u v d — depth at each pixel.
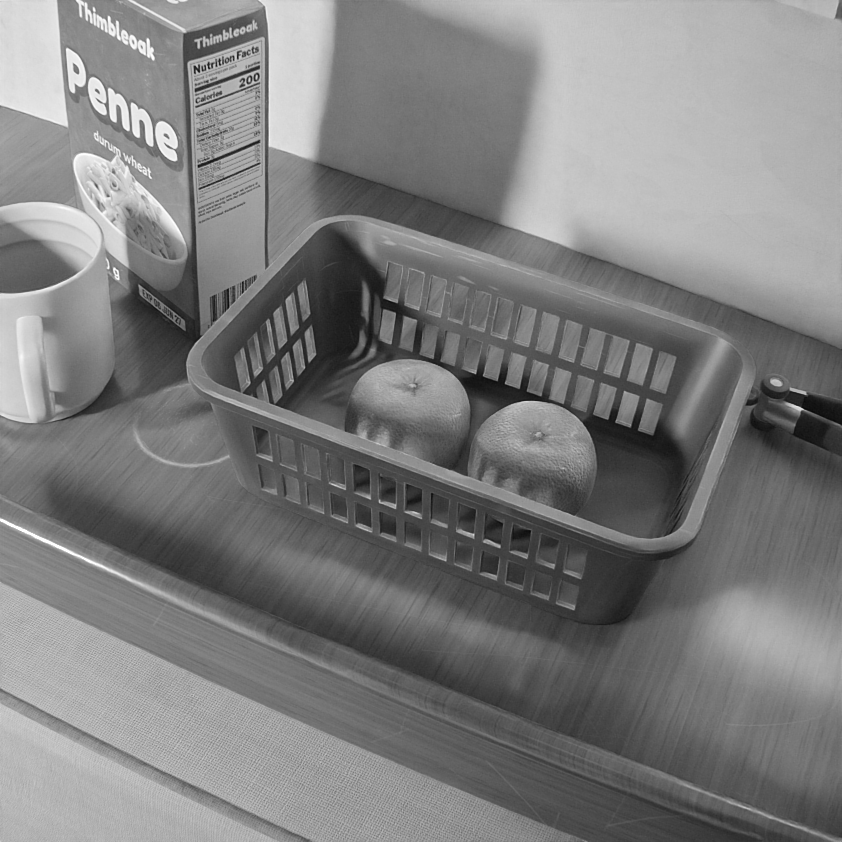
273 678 0.508
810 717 0.520
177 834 0.515
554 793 0.475
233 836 0.496
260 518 0.584
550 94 0.729
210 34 0.558
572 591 0.561
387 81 0.776
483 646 0.538
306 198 0.791
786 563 0.588
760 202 0.705
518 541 0.582
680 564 0.582
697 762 0.500
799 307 0.726
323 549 0.573
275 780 0.508
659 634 0.550
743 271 0.732
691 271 0.748
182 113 0.575
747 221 0.715
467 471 0.614
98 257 0.581
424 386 0.592
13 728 0.526
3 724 0.528
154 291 0.680
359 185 0.808
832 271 0.705
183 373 0.656
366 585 0.559
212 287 0.656
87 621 0.547
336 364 0.666
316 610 0.546
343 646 0.494
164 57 0.564
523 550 0.578
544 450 0.563
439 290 0.728
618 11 0.680
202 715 0.528
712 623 0.557
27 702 0.525
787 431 0.649
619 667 0.535
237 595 0.548
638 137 0.718
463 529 0.585
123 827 0.535
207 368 0.551
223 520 0.581
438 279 0.736
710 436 0.578
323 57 0.787
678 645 0.546
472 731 0.472
